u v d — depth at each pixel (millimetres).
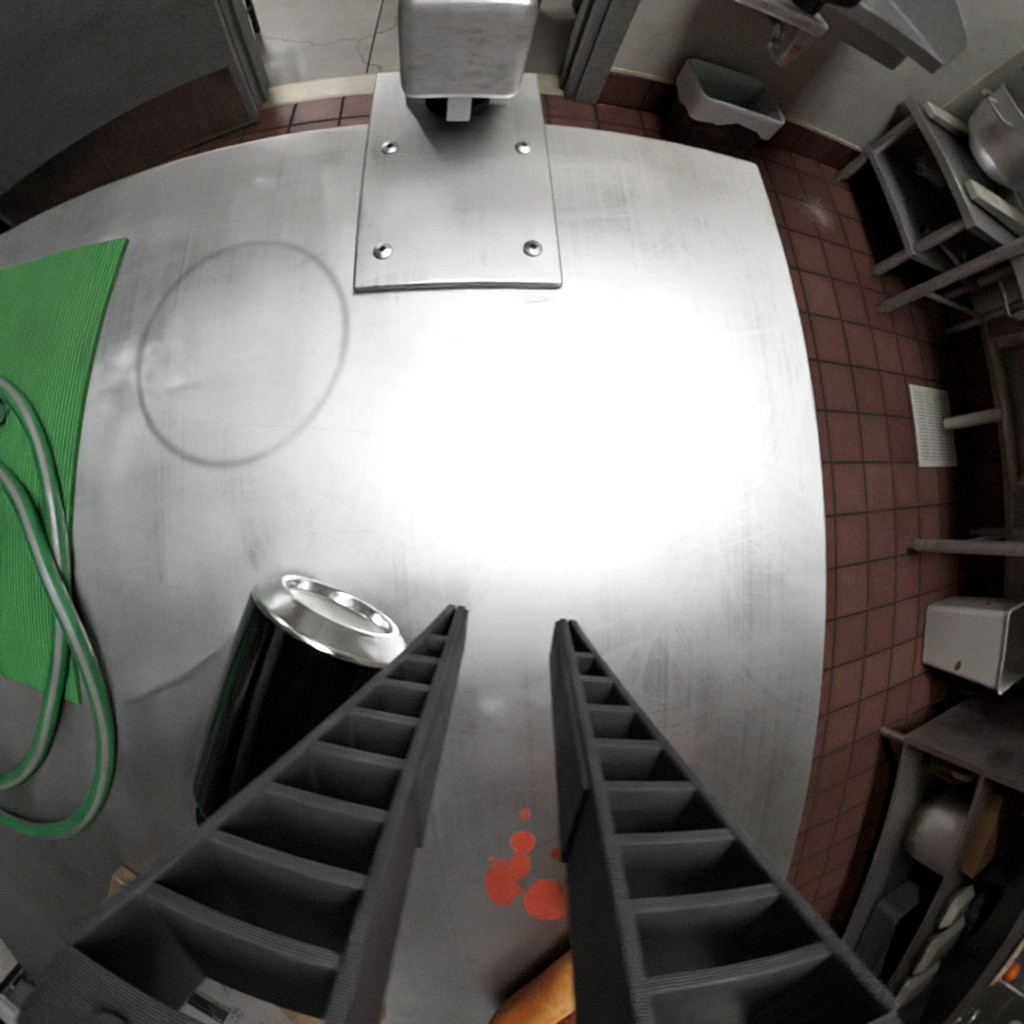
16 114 437
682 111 1057
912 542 1291
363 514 208
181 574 194
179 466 195
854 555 1277
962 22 293
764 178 1282
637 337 229
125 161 890
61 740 175
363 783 58
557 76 1179
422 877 206
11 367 171
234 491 200
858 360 1305
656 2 748
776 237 246
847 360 1296
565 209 226
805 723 240
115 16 391
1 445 170
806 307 1279
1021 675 967
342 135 209
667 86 1089
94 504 187
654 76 1051
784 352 243
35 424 168
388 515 210
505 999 209
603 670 93
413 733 68
